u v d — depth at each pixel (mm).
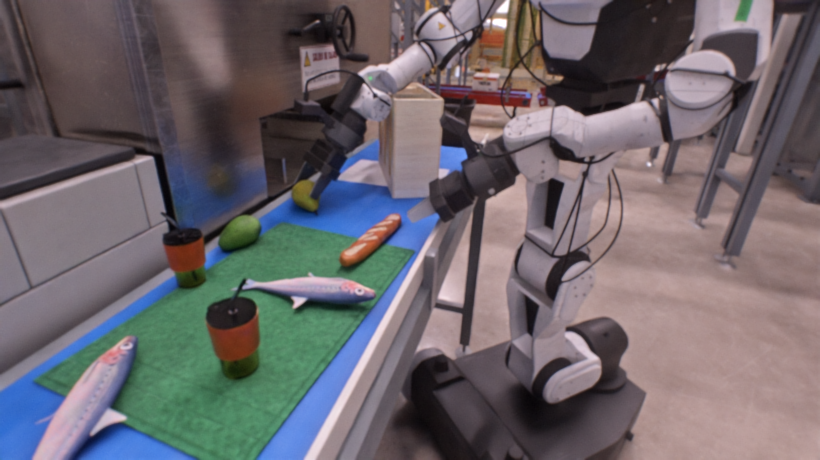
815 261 2465
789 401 1523
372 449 512
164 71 730
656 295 2113
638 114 643
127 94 736
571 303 1036
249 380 531
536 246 1062
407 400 1489
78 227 631
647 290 2152
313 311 661
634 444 1351
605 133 672
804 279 2282
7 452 441
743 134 4527
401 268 783
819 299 2113
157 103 726
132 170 704
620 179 3732
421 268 709
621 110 669
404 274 771
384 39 1714
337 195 1116
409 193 1107
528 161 752
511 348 1252
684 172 3958
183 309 658
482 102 5348
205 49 811
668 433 1391
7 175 578
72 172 628
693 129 614
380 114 980
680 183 3671
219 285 720
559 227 986
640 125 641
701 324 1912
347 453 453
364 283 735
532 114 739
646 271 2321
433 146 1065
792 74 2035
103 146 718
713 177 2702
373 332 625
